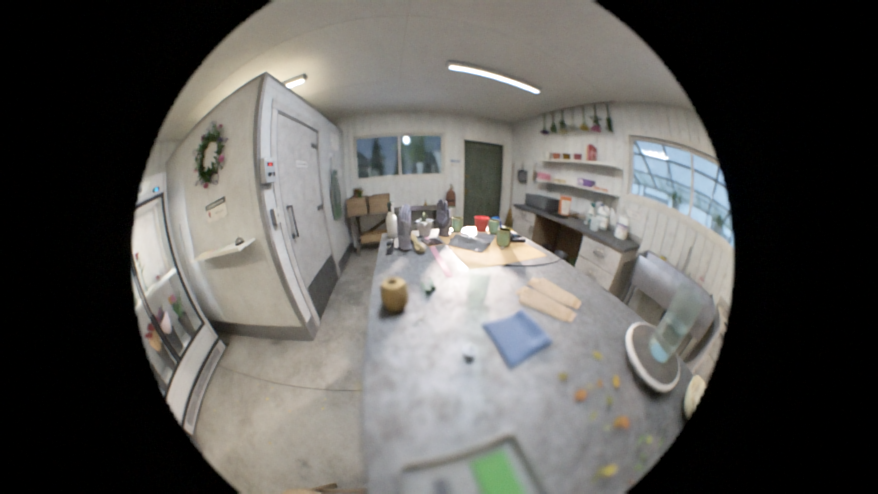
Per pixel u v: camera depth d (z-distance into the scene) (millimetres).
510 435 191
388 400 281
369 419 238
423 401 283
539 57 740
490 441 179
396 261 842
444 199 3361
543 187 2643
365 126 2557
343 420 772
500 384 306
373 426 226
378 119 2550
